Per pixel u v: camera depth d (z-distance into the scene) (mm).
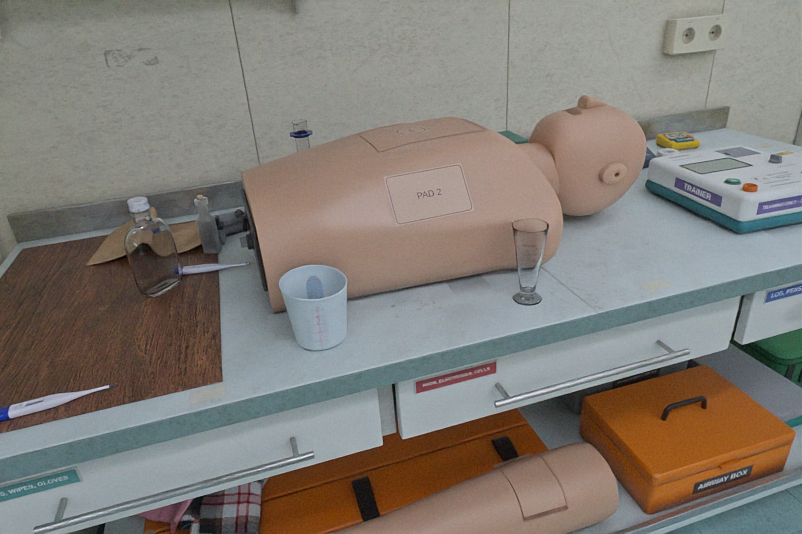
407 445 1345
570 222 1036
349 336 744
